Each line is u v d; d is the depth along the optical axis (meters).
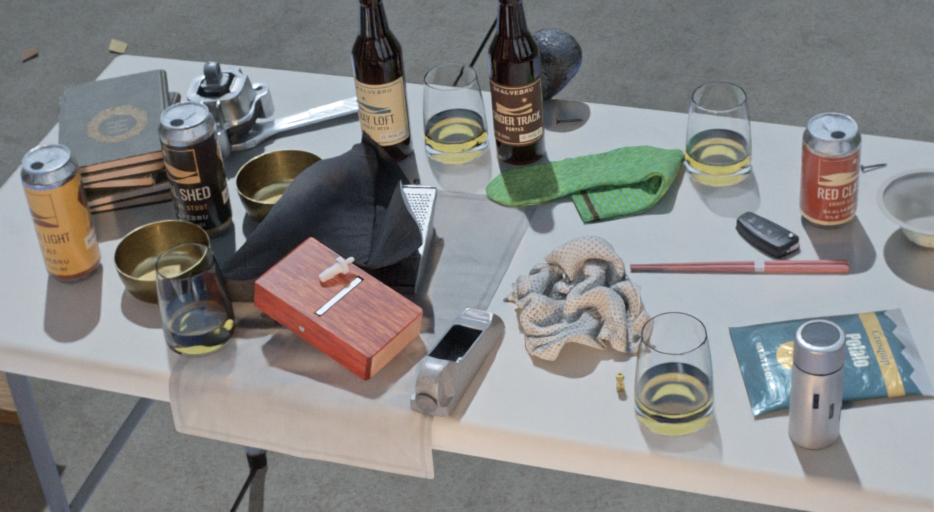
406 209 1.864
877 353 1.707
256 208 1.951
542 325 1.779
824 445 1.622
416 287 1.841
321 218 1.934
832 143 1.826
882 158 2.000
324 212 1.938
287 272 1.793
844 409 1.667
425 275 1.885
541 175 2.010
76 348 1.829
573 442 1.664
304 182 1.939
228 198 1.961
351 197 1.966
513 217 1.958
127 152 1.987
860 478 1.590
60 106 2.112
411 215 1.857
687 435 1.655
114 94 2.094
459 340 1.780
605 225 1.935
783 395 1.673
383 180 2.031
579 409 1.697
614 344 1.749
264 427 1.768
